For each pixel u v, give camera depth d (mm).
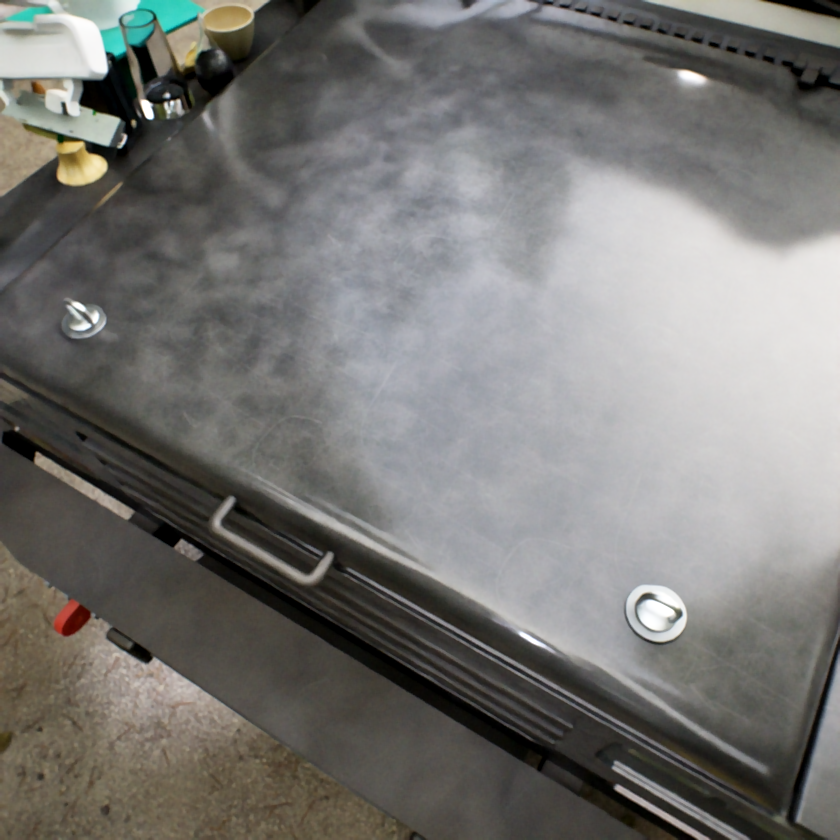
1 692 1715
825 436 769
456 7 1218
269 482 775
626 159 978
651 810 901
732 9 1123
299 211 970
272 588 1112
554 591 694
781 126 1015
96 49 914
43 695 1709
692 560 705
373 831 1533
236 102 1129
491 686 802
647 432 778
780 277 880
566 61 1097
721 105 1027
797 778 648
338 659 1103
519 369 820
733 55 1084
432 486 759
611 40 1118
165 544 1219
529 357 826
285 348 863
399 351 846
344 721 1052
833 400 790
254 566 1028
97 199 1118
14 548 1222
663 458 762
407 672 1058
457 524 736
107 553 1212
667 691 646
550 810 981
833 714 670
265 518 783
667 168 966
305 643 1118
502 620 687
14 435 1310
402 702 1065
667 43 1106
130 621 1145
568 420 785
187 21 1561
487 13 1182
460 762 1018
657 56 1090
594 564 706
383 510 749
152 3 1603
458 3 1224
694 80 1057
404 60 1150
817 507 729
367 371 837
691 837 896
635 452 766
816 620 673
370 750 1029
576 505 738
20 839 1541
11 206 1114
